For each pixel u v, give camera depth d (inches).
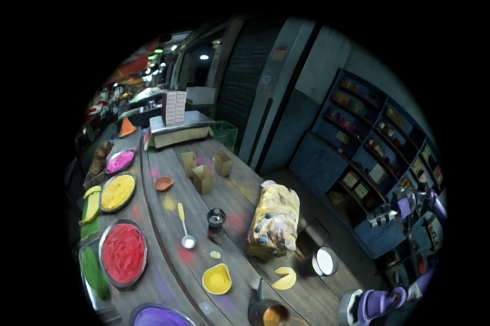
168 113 15.21
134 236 6.57
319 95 44.48
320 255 11.45
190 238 12.00
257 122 42.24
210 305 8.62
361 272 47.54
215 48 78.37
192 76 105.71
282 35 13.92
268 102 34.92
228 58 37.97
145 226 8.14
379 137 40.08
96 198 7.74
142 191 9.92
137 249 6.14
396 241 38.07
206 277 9.85
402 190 6.06
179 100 14.68
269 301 8.66
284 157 73.08
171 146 21.33
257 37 21.86
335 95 42.56
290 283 10.95
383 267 53.64
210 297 9.14
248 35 22.36
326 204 72.18
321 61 24.30
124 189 8.24
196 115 23.44
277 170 80.24
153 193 13.81
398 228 36.49
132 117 26.47
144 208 9.02
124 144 13.38
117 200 7.36
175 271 9.43
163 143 18.67
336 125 57.63
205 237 12.80
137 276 5.08
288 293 11.14
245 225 15.23
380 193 44.18
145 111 29.82
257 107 39.00
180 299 5.98
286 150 68.14
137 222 7.99
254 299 10.07
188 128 20.55
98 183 10.00
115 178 8.46
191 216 13.79
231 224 14.76
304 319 9.34
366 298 7.88
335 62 25.59
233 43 28.90
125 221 6.90
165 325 3.46
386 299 5.13
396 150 31.24
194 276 10.20
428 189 3.22
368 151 49.38
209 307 8.39
